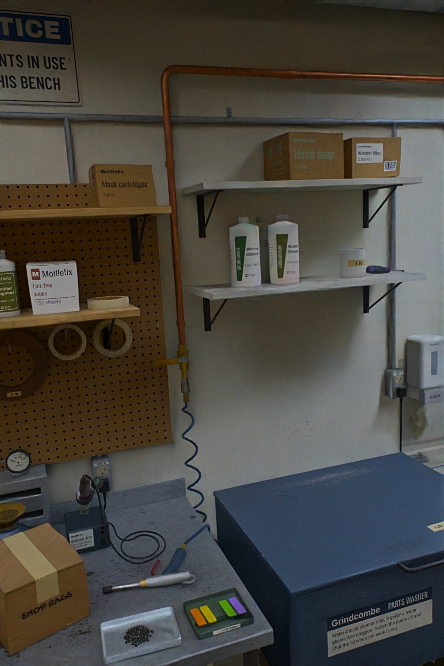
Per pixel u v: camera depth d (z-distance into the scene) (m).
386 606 1.396
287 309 1.926
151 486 1.805
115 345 1.711
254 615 1.272
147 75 1.657
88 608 1.295
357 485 1.793
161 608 1.287
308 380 1.997
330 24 1.826
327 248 1.944
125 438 1.765
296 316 1.942
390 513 1.613
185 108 1.708
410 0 1.654
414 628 1.438
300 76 1.763
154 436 1.797
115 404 1.738
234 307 1.859
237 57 1.739
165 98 1.630
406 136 1.984
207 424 1.888
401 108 1.960
